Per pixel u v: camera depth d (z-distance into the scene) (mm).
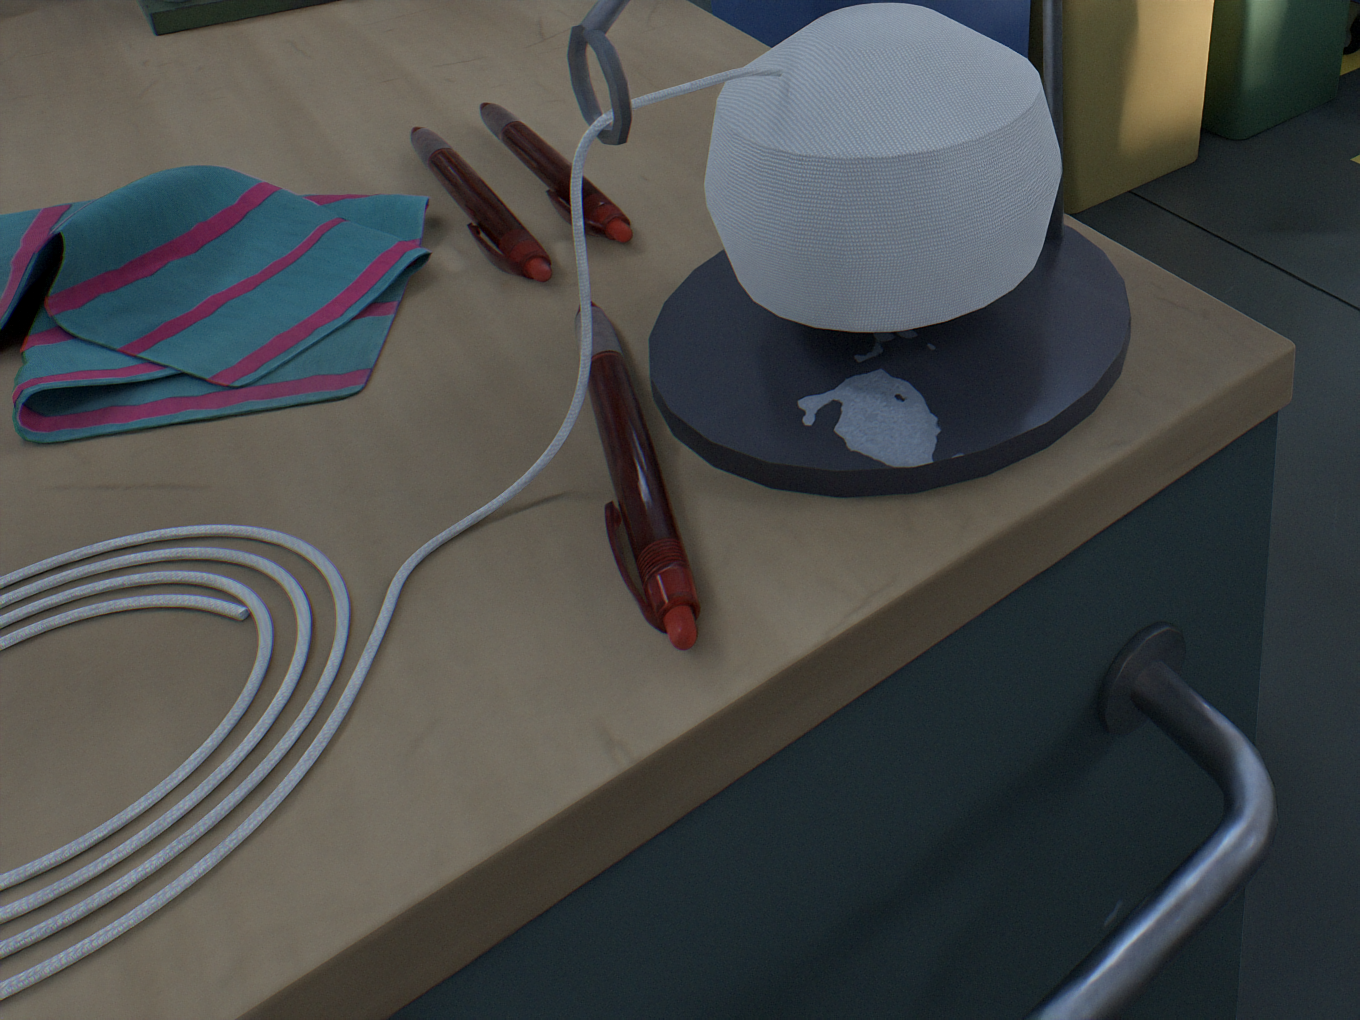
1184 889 291
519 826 218
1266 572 393
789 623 261
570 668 250
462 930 213
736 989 273
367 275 376
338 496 295
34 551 278
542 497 296
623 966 248
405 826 218
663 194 439
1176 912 286
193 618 261
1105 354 338
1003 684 311
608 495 296
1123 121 2145
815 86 306
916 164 296
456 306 372
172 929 201
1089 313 356
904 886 305
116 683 245
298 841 215
